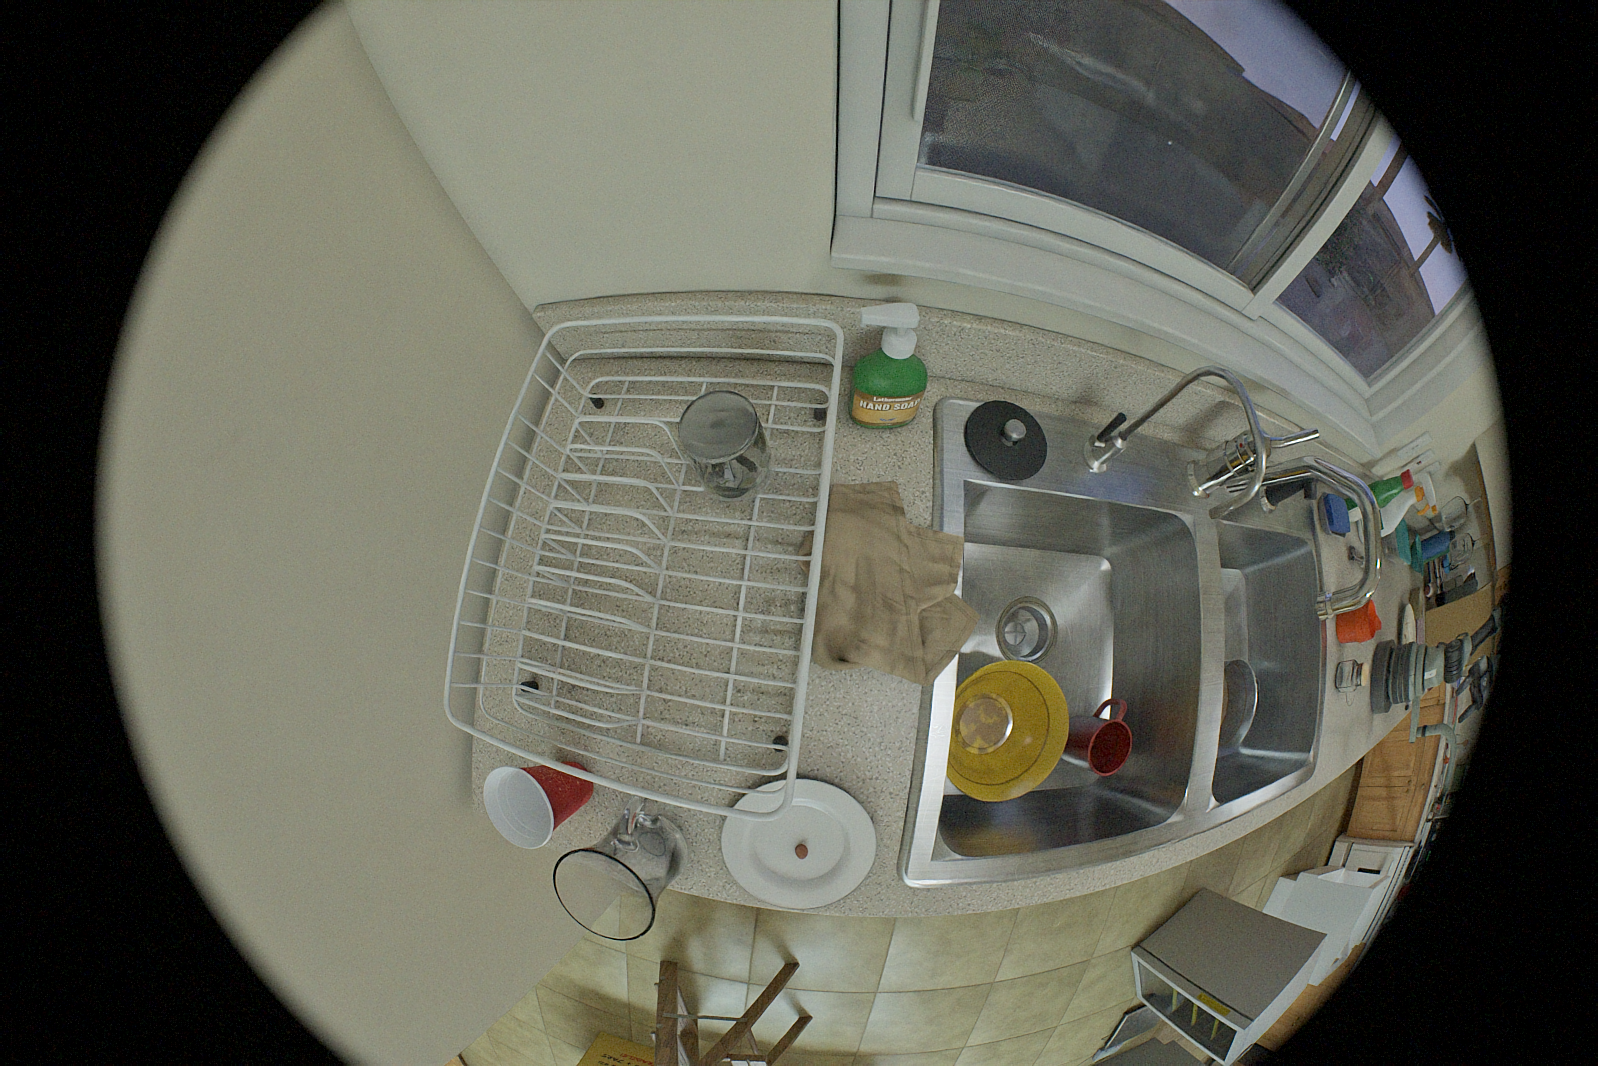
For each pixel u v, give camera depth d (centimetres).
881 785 36.7
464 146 20.6
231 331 7.9
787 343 47.4
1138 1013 59.2
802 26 15.2
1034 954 89.0
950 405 48.0
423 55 9.3
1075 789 49.8
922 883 32.7
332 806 16.5
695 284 41.5
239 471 11.5
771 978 92.8
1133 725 47.7
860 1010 86.2
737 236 34.9
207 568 8.4
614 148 24.8
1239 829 29.0
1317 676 34.1
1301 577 42.7
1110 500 44.1
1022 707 53.8
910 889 33.0
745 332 46.1
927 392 49.0
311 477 19.2
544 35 12.8
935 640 40.1
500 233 32.1
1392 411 22.3
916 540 43.5
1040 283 32.6
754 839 34.8
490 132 20.2
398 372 27.3
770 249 36.3
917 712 38.8
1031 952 89.6
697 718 39.2
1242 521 42.4
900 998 87.4
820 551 31.0
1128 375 40.6
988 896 31.9
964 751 53.4
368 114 10.5
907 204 34.1
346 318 19.5
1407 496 23.6
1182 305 32.7
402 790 26.5
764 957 96.1
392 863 21.1
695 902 103.4
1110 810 40.2
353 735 21.9
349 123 9.2
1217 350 31.0
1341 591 18.3
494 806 27.2
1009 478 44.2
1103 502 44.6
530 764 37.4
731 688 38.1
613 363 52.0
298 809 12.3
